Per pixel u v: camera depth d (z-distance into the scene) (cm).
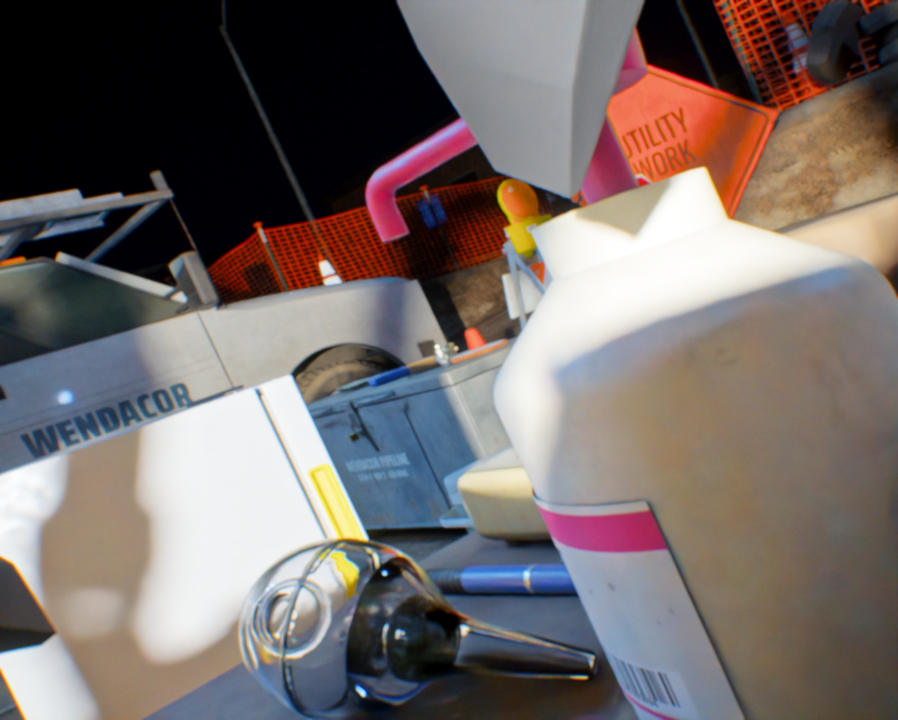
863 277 12.9
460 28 7.2
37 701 105.2
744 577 12.3
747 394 11.9
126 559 109.4
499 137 8.1
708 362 11.9
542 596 28.3
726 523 12.2
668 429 12.2
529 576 28.3
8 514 106.0
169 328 469.0
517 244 347.9
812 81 548.9
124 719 107.9
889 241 23.0
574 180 7.9
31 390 423.0
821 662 12.2
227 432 114.3
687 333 12.2
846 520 12.0
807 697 12.3
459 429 285.1
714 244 13.4
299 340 512.6
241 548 113.6
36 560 106.5
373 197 19.1
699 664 12.9
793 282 12.5
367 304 545.4
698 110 427.5
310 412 348.4
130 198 477.5
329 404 336.1
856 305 12.4
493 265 1101.8
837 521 12.0
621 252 13.7
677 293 12.7
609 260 13.8
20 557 106.0
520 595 29.1
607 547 13.3
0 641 6.4
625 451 12.6
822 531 12.0
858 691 12.2
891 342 12.7
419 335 563.0
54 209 469.1
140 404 451.2
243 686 29.6
